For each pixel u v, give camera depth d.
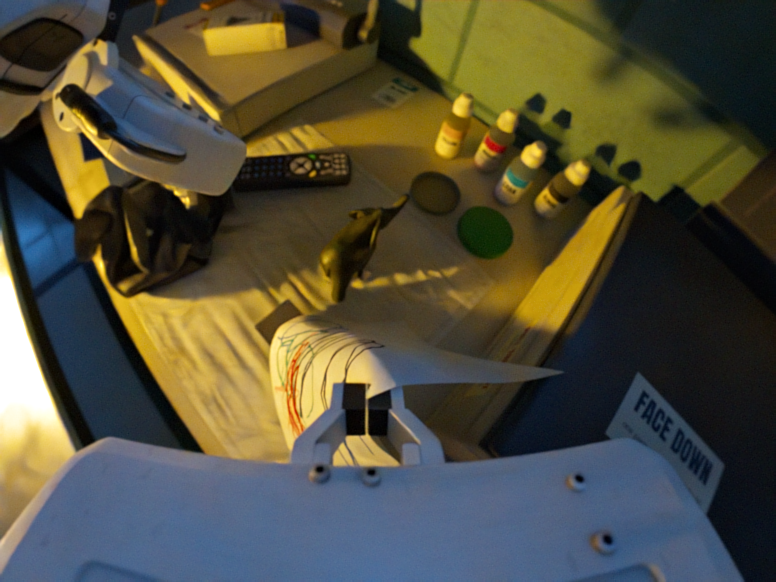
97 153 0.360
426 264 0.396
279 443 0.289
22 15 0.072
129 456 0.081
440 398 0.321
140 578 0.052
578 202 0.466
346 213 0.425
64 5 0.075
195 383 0.310
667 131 0.322
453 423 0.231
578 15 0.323
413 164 0.475
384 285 0.380
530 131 0.486
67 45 0.090
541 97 0.435
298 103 0.512
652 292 0.197
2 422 0.273
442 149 0.470
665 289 0.199
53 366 0.343
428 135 0.509
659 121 0.324
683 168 0.329
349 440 0.169
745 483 0.129
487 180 0.471
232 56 0.482
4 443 0.262
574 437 0.150
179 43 0.504
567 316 0.205
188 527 0.064
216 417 0.296
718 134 0.275
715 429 0.148
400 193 0.447
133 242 0.293
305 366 0.208
